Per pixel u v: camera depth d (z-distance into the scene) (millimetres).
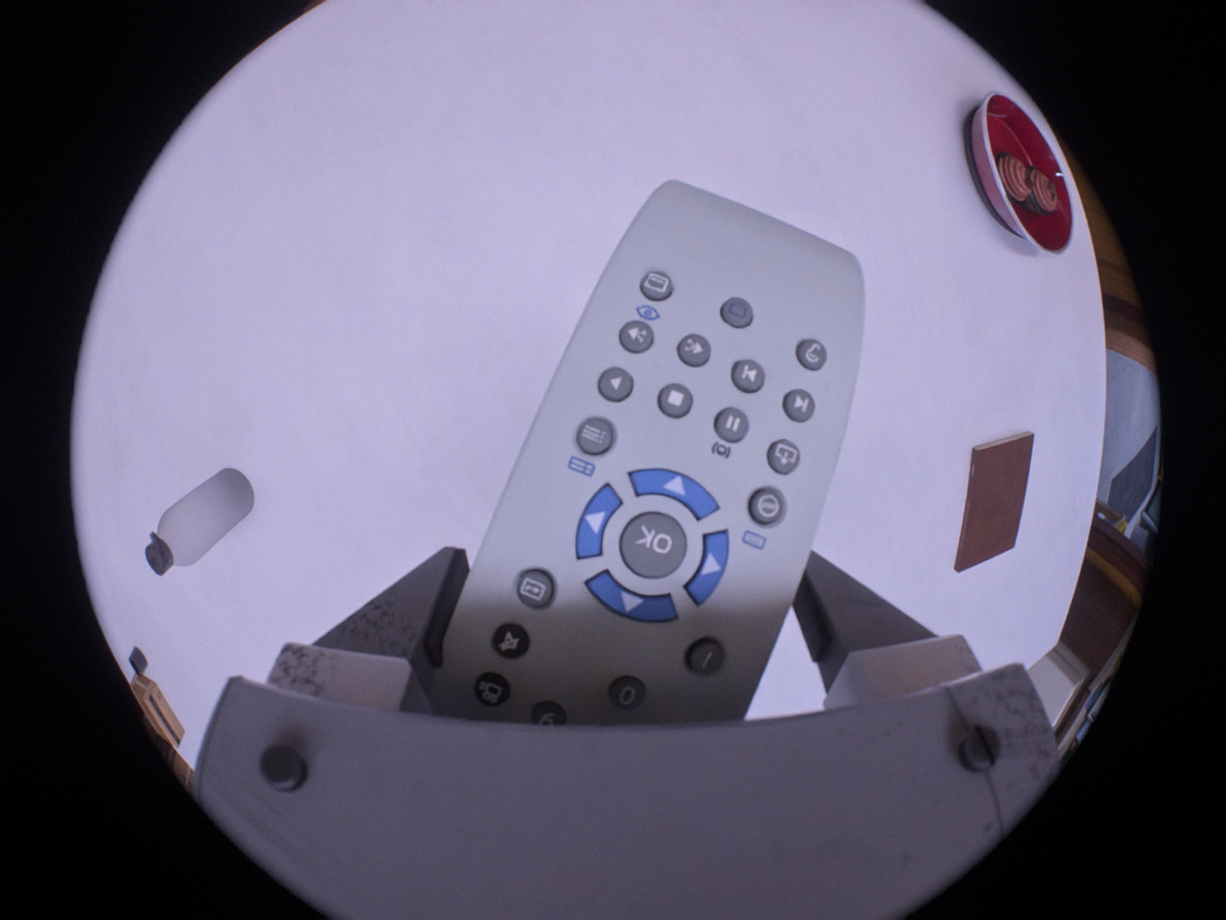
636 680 79
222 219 317
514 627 79
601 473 85
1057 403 492
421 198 347
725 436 86
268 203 323
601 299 91
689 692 79
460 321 384
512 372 403
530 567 82
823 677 77
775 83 343
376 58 294
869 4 305
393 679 63
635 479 84
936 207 393
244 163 303
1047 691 1009
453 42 301
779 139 362
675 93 341
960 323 437
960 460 492
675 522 83
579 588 82
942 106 354
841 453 467
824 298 94
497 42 307
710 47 327
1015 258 419
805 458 87
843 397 89
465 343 391
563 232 372
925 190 387
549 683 79
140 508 387
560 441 86
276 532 421
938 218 397
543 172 353
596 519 82
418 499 429
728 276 93
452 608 86
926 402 461
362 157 326
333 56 282
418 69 306
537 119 337
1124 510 1808
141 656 440
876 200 387
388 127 321
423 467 420
